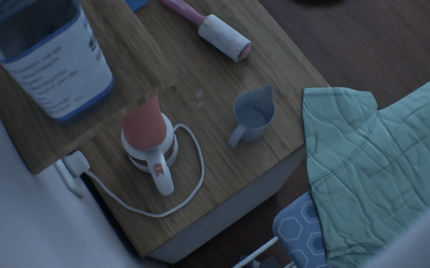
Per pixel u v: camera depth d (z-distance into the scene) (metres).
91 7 0.567
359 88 1.916
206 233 1.416
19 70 0.371
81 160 0.730
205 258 1.707
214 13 1.032
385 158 0.924
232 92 0.977
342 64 1.947
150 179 0.920
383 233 0.883
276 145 0.945
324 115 0.960
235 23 1.025
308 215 0.897
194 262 1.702
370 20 2.015
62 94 0.445
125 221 0.895
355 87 1.917
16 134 0.517
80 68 0.427
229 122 0.957
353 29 1.998
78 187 0.727
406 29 2.007
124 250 0.850
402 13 2.031
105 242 0.707
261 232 1.739
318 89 0.976
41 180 0.545
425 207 0.899
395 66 1.950
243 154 0.938
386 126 0.951
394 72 1.942
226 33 0.960
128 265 0.775
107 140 0.942
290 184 1.794
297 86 0.983
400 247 0.095
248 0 1.043
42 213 0.451
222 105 0.968
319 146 0.945
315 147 0.944
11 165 0.448
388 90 1.917
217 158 0.935
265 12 1.035
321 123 0.955
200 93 0.975
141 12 1.030
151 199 0.909
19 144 0.514
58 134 0.518
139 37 0.555
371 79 1.930
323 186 0.908
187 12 1.000
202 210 0.904
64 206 0.582
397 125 0.949
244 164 0.932
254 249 1.720
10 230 0.325
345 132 0.954
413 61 1.960
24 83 0.395
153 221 0.896
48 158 0.511
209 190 0.916
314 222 0.893
